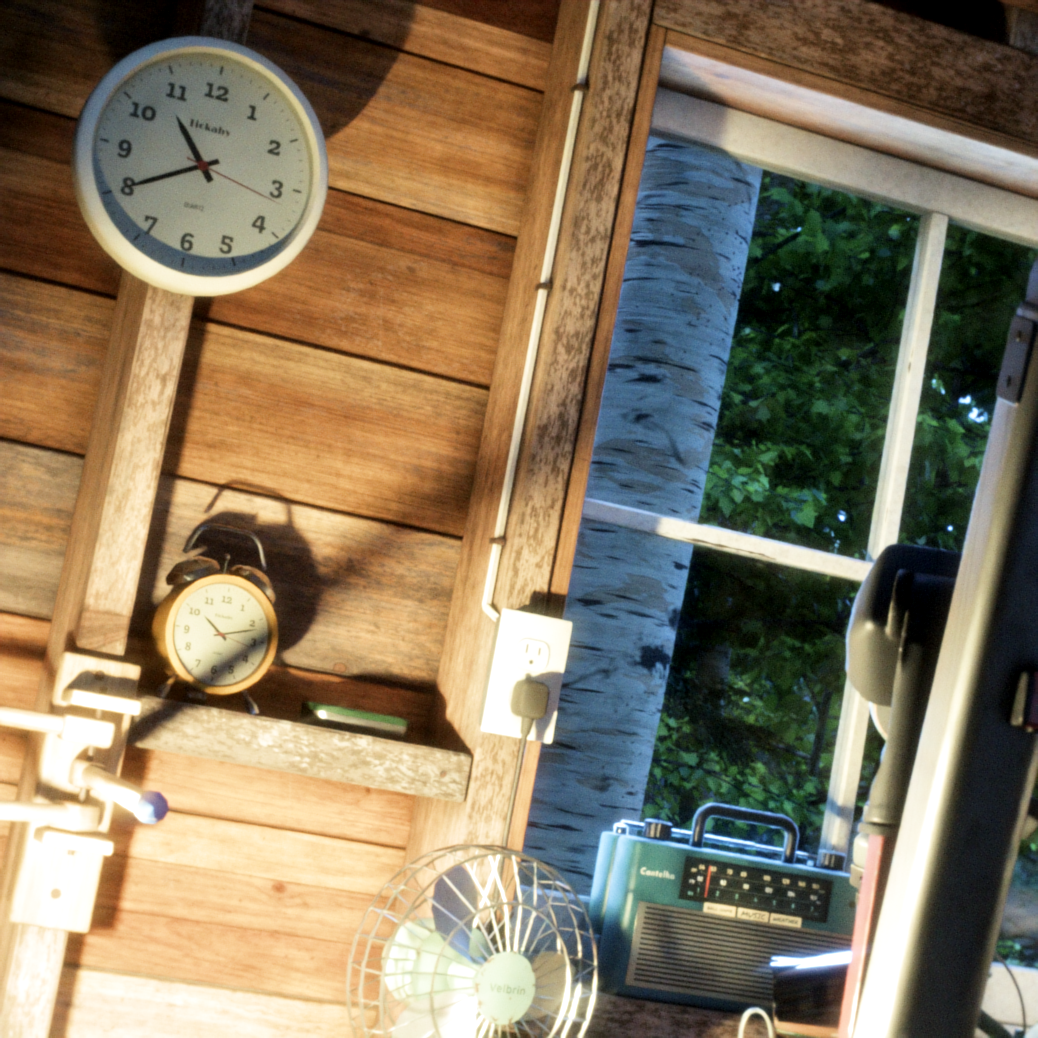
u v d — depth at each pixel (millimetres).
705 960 2228
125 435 2038
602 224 2216
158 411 2050
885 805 1311
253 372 2239
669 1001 2215
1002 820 1187
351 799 2253
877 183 2468
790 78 2303
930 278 2489
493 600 2188
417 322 2302
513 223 2345
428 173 2314
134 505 2038
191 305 2067
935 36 2364
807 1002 1909
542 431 2183
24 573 2149
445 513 2304
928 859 1195
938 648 1316
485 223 2334
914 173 2485
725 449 8251
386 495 2283
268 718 2077
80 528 2115
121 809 2171
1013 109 2394
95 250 2187
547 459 2183
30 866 1971
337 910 2242
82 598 2035
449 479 2307
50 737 1983
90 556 2041
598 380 2211
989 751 1181
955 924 1195
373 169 2293
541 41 2366
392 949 1981
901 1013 1205
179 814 2191
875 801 1318
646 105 2243
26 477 2154
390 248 2295
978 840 1189
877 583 1367
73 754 1989
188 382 2215
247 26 2099
